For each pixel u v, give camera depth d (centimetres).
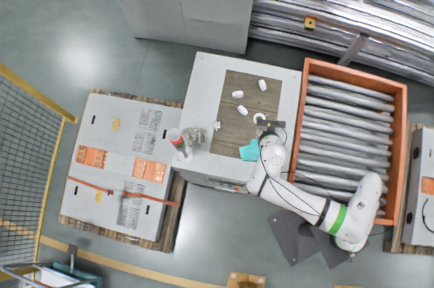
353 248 149.2
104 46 300.4
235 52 291.4
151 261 257.8
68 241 261.6
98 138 247.7
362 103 251.5
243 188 209.9
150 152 244.7
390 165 238.8
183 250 259.6
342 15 224.3
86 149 247.7
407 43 219.8
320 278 251.4
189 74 291.8
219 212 265.8
